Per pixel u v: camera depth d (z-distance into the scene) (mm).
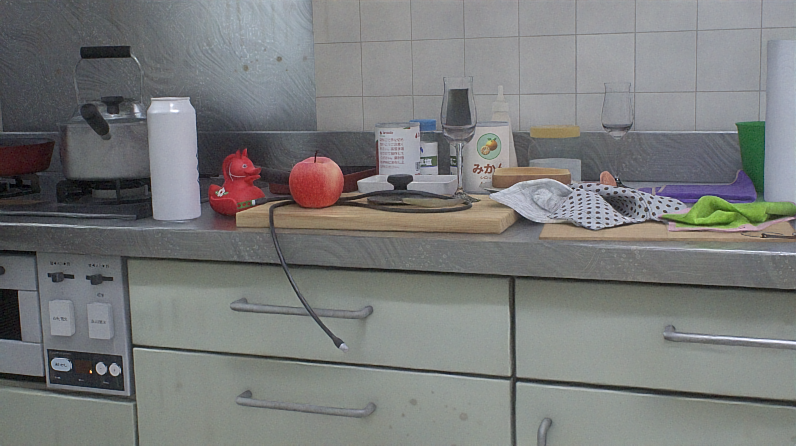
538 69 1837
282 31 2004
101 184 1669
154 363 1463
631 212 1365
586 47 1801
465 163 1689
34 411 1555
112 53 1881
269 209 1392
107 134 1580
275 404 1359
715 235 1224
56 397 1536
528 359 1263
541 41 1828
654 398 1214
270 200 1473
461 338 1290
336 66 1975
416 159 1759
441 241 1262
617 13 1774
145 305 1454
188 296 1426
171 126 1433
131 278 1456
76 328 1501
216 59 2065
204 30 2065
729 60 1720
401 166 1745
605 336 1224
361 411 1319
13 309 1888
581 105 1819
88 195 1707
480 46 1868
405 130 1738
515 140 1857
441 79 1904
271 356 1410
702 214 1277
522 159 1858
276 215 1385
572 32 1806
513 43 1846
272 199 1473
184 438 1464
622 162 1795
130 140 1616
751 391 1173
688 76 1747
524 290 1252
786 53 1439
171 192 1446
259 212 1399
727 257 1143
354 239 1303
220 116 2081
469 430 1305
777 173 1471
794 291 1145
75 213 1533
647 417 1221
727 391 1183
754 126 1585
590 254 1198
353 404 1359
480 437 1301
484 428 1297
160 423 1475
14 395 1564
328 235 1315
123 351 1477
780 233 1218
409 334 1315
